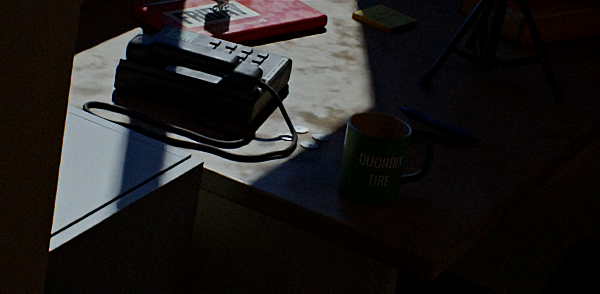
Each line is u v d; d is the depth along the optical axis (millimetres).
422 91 2553
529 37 2783
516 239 3273
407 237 2119
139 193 2031
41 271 1168
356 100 2483
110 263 2008
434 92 2557
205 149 2254
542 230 3240
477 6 2563
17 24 1041
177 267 2171
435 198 2231
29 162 1107
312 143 2322
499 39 2806
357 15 2783
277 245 2208
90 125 2174
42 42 1073
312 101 2455
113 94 2369
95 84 2390
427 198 2227
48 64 1087
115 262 2018
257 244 2223
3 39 1034
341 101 2471
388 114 2455
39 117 1099
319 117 2408
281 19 2671
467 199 2243
